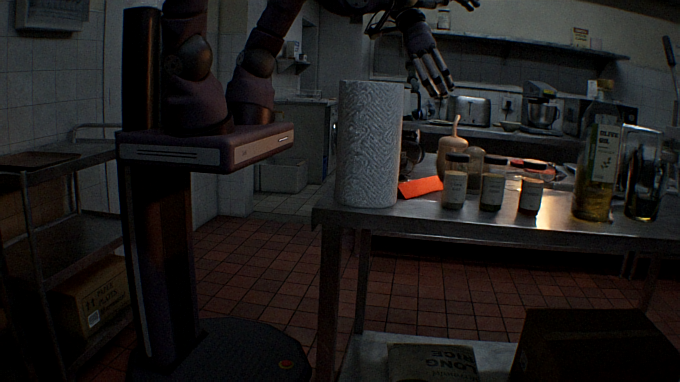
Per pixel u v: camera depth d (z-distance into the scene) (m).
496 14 2.836
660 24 2.515
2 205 1.478
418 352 1.345
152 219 1.132
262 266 2.697
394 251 3.019
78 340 1.492
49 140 1.729
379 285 2.495
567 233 0.694
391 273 2.661
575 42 2.586
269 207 3.961
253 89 1.193
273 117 1.238
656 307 2.080
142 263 1.148
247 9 3.215
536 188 0.740
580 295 2.316
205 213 3.444
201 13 0.832
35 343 1.415
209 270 2.600
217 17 3.251
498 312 2.170
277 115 4.799
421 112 2.918
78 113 1.904
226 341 1.444
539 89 2.496
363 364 1.434
